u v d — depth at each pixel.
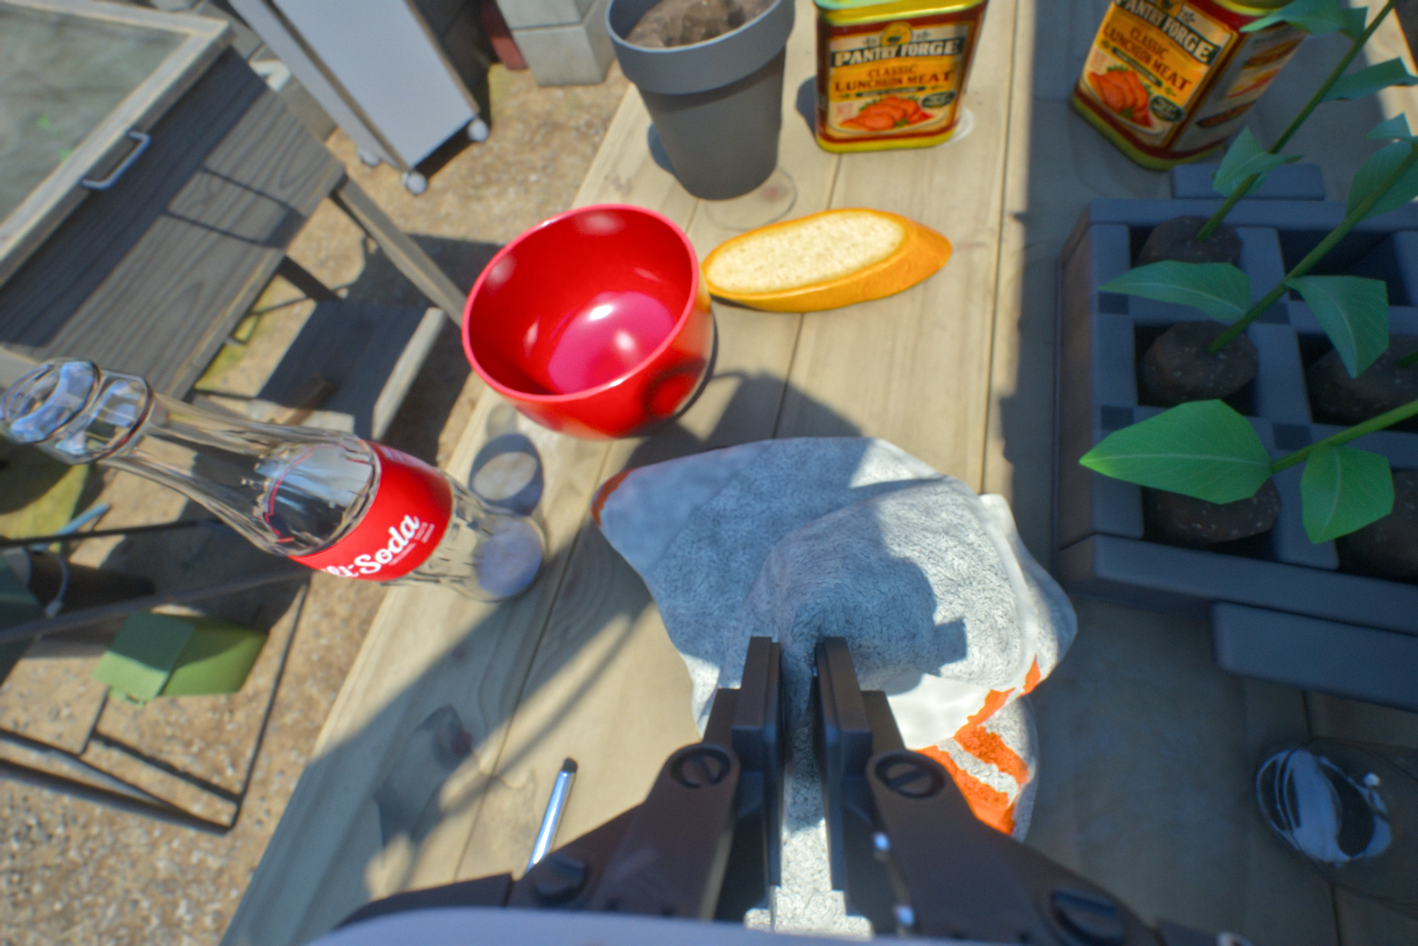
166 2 2.004
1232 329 0.179
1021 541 0.218
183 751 1.193
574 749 0.223
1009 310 0.270
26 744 1.139
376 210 1.050
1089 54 0.294
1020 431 0.243
